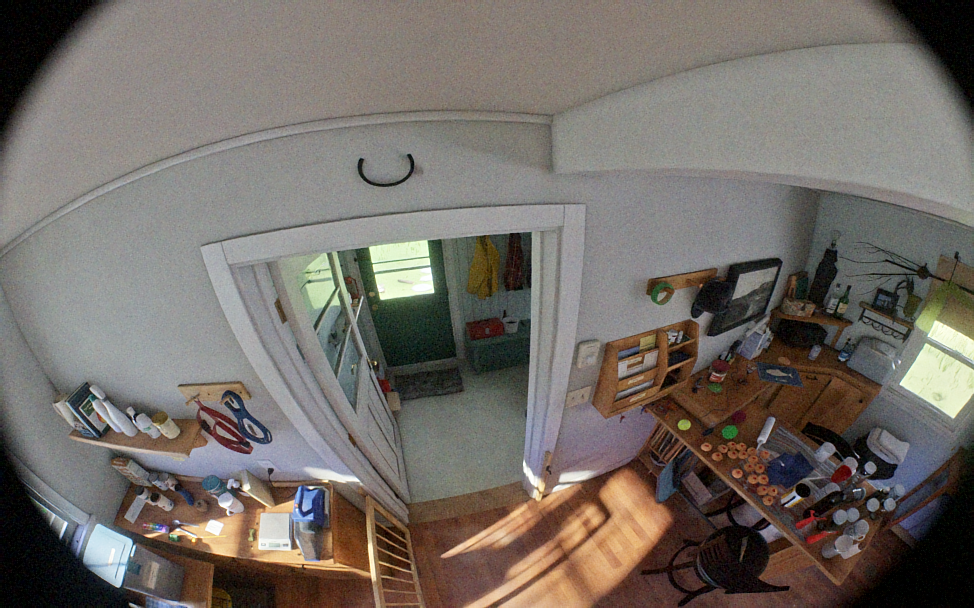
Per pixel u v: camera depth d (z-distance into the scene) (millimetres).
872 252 968
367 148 550
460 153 616
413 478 1716
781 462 740
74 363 370
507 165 659
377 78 324
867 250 1005
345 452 944
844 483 458
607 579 848
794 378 1156
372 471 1136
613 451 1546
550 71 337
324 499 845
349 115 492
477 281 2799
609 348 1009
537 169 684
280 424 766
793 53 117
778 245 1237
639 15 154
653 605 587
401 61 278
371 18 162
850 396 956
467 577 945
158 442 485
